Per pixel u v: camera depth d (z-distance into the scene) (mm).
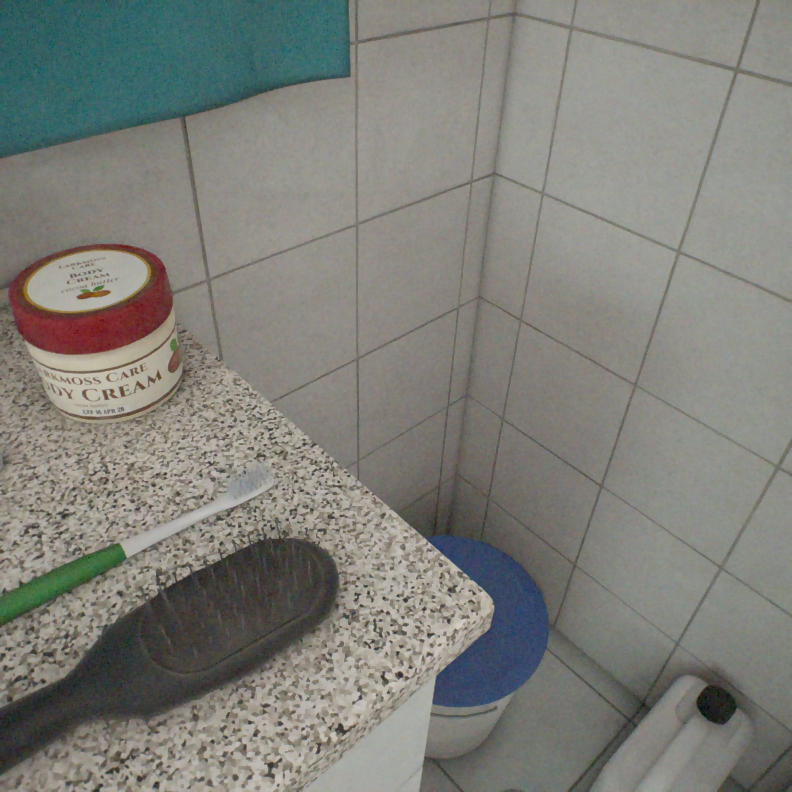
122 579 369
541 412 1083
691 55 688
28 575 369
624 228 835
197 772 296
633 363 909
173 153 616
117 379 438
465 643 368
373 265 874
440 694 926
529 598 1044
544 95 836
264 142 675
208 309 732
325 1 535
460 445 1287
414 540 395
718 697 960
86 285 434
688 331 826
